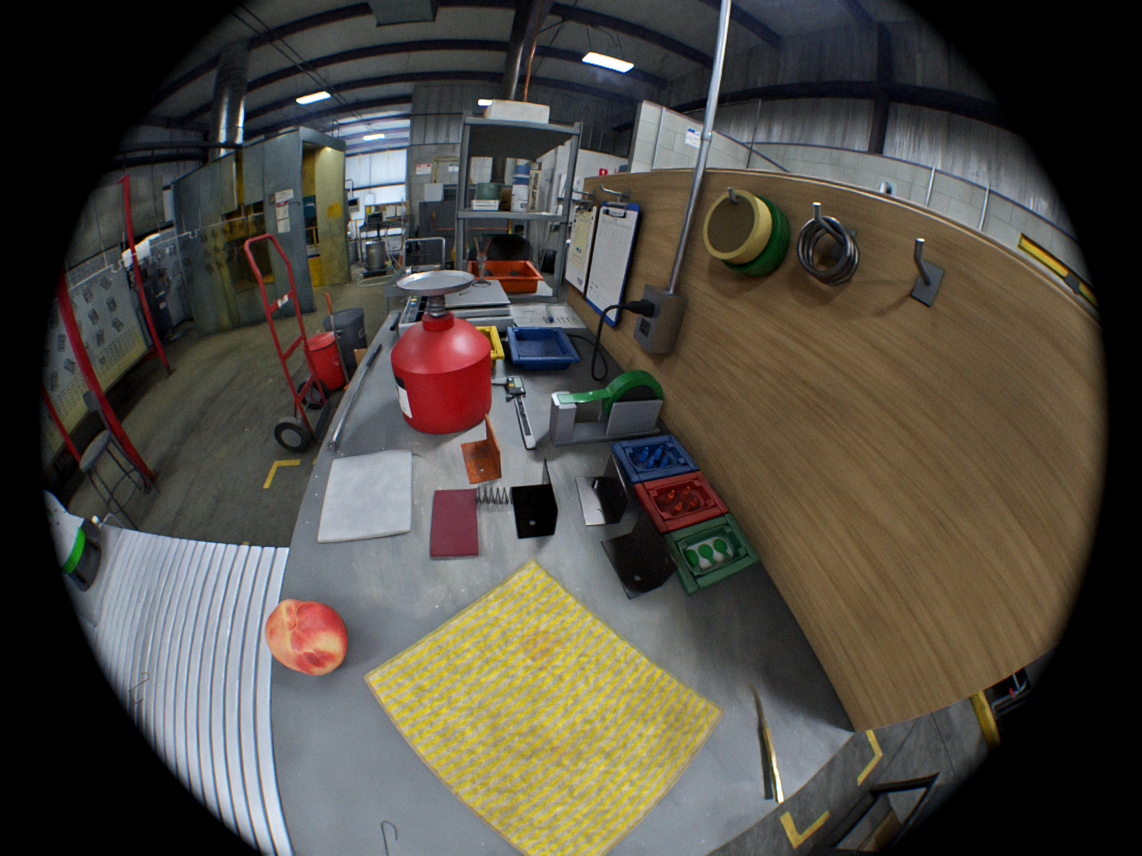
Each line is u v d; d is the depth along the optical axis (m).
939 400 0.156
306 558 0.295
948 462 0.147
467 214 0.975
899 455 0.201
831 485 0.285
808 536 0.313
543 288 1.406
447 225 2.783
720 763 0.173
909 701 0.110
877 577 0.209
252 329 2.705
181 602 0.190
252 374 1.958
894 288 0.185
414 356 0.443
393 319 0.911
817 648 0.264
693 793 0.148
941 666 0.095
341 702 0.177
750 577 0.373
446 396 0.478
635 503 0.467
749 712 0.220
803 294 0.298
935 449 0.161
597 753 0.190
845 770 0.388
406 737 0.171
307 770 0.095
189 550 0.268
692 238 0.474
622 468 0.498
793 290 0.311
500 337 0.867
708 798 0.140
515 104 0.780
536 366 0.733
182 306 2.778
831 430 0.285
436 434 0.526
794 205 0.272
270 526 1.040
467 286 0.436
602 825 0.122
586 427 0.576
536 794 0.148
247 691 0.164
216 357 2.098
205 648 0.167
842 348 0.260
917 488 0.179
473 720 0.203
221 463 1.188
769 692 0.236
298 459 1.405
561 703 0.233
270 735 0.133
